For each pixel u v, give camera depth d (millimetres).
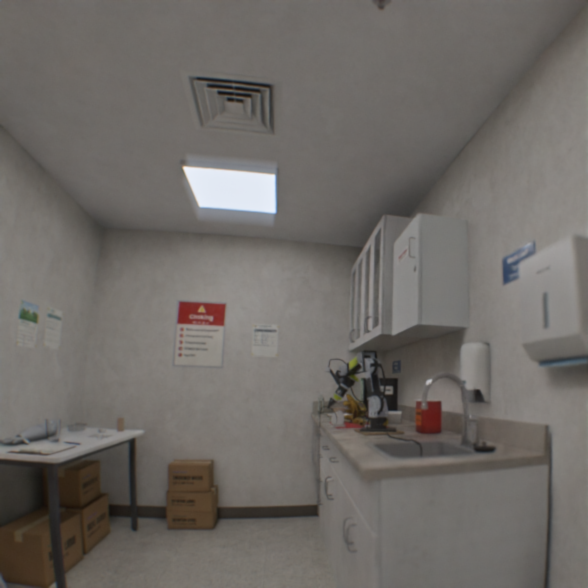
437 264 1919
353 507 1359
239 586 1903
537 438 1308
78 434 2137
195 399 3025
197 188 2337
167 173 2177
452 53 1399
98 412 2727
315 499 3265
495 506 1185
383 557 1049
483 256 1827
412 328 1988
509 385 1569
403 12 1199
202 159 2073
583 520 1111
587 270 1049
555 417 1283
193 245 3142
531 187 1461
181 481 2671
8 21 878
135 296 2931
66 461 1593
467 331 1960
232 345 3179
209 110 1646
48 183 1966
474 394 1755
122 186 2257
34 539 1472
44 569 1465
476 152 1927
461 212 2083
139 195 2409
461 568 1123
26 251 1836
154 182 2264
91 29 1052
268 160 2151
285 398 3283
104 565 1852
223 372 3129
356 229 3242
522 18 1207
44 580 1455
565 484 1207
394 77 1539
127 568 1880
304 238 3416
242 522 2939
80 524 1893
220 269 3206
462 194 2078
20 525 1532
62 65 1177
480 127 1888
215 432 3050
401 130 1923
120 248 2915
